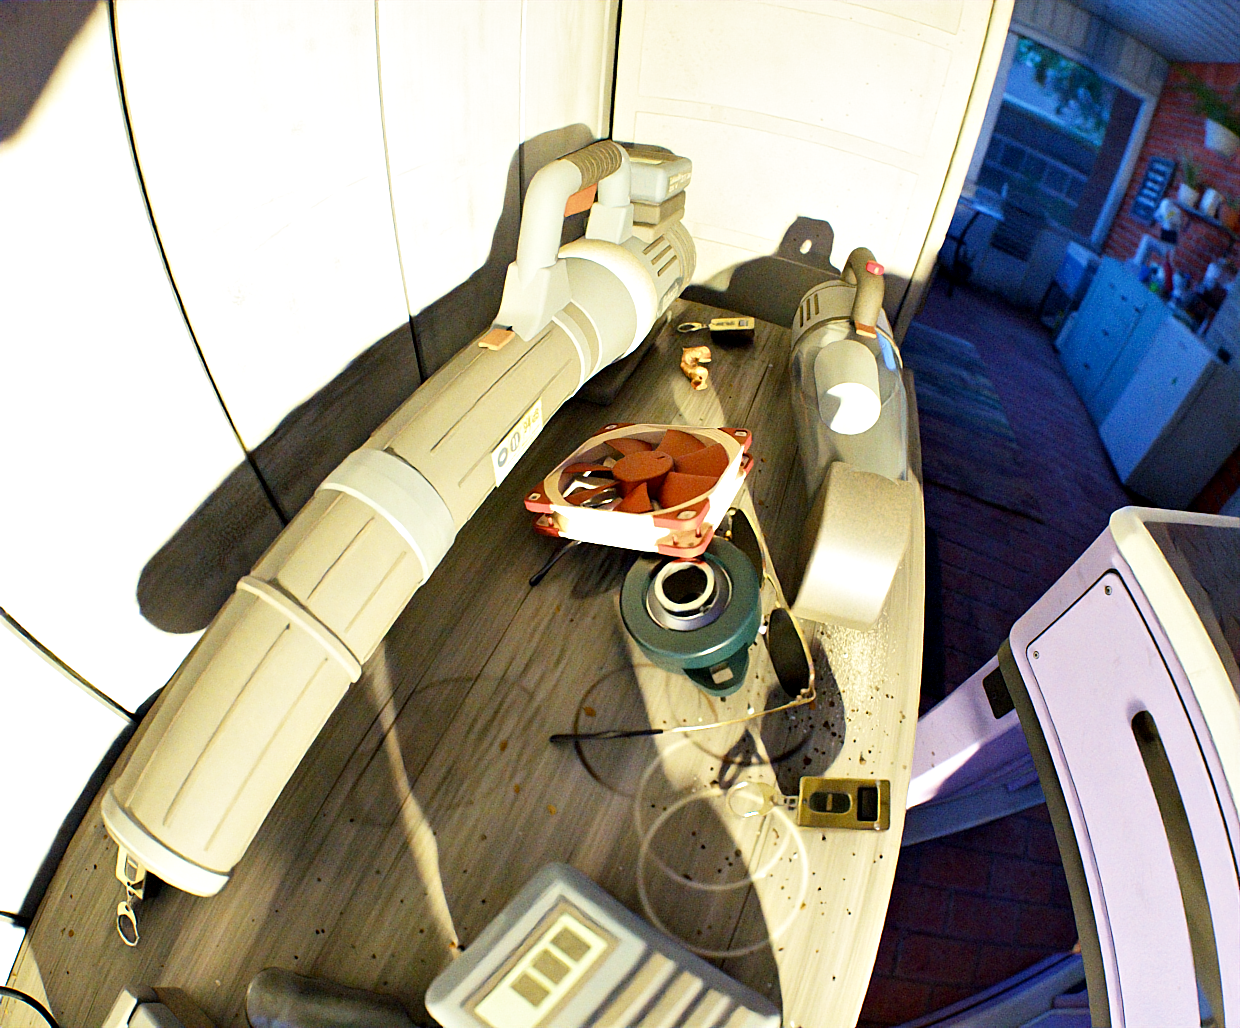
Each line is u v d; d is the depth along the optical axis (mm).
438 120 305
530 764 260
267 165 203
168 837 128
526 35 328
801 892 224
